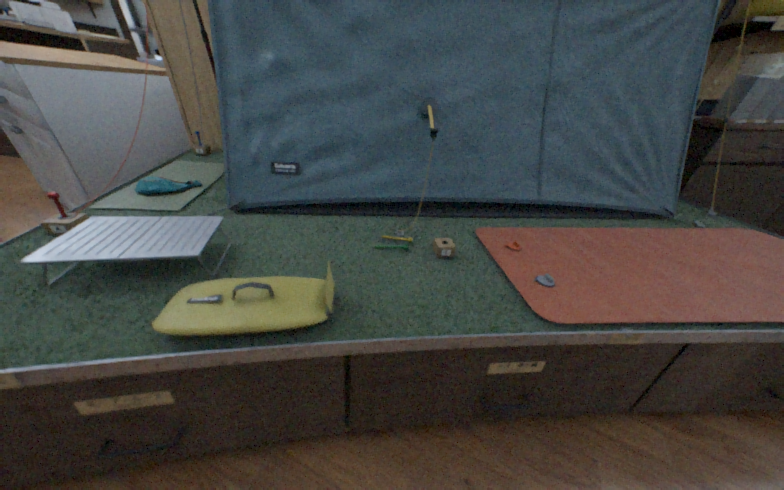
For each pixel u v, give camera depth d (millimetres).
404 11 1119
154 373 608
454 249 945
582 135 1275
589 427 1000
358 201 1149
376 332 674
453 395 805
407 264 917
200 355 595
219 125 1659
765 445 1031
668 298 858
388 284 823
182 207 1096
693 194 1715
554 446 938
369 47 1117
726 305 855
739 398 981
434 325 707
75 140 1550
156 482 798
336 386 716
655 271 968
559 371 806
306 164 1118
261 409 719
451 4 1143
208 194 1227
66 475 729
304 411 749
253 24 1041
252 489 791
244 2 1024
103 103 1581
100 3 3385
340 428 812
